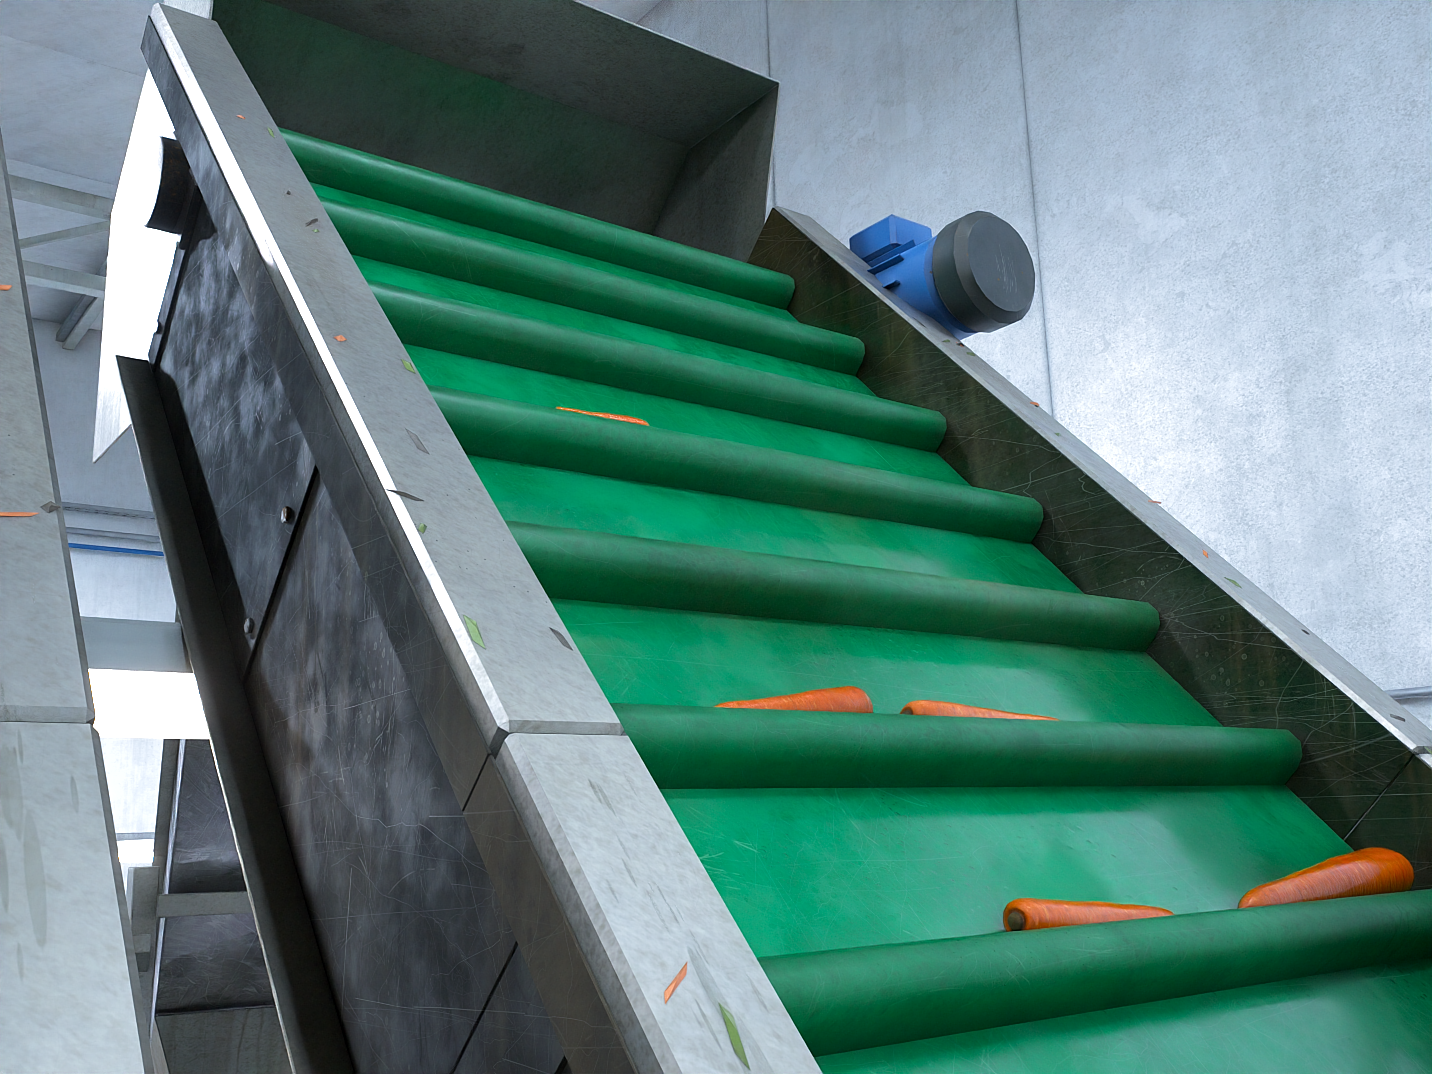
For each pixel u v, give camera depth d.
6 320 0.699
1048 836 0.911
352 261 0.984
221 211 1.058
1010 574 1.309
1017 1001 0.709
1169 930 0.796
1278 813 1.102
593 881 0.526
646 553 0.928
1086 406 3.633
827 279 1.744
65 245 7.837
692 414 1.310
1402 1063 0.858
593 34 1.758
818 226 1.857
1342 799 1.119
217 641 1.126
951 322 1.664
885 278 1.713
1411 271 2.948
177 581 1.171
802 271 1.789
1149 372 3.479
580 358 1.247
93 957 0.403
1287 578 3.106
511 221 1.544
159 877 2.666
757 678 0.924
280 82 1.734
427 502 0.726
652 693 0.851
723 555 0.973
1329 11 3.176
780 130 4.904
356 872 0.860
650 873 0.544
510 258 1.369
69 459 8.851
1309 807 1.141
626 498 1.081
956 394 1.533
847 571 1.044
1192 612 1.253
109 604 8.827
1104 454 3.567
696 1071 0.466
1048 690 1.115
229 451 1.195
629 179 2.043
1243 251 3.293
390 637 0.694
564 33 1.754
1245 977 0.846
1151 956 0.773
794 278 1.801
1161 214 3.502
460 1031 0.722
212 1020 2.752
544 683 0.627
